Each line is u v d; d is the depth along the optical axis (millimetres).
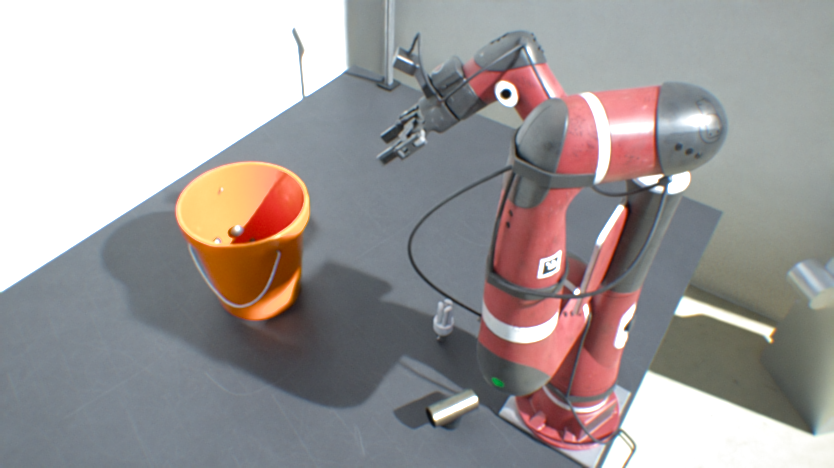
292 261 1330
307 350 1364
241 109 2093
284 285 1360
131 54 1646
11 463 1157
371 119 2003
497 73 1059
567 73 2288
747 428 2087
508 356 891
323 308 1448
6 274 1595
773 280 2327
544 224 722
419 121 1151
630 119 672
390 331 1411
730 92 2019
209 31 1840
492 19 2325
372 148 1894
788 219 2161
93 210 1744
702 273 2476
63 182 1627
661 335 1442
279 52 2141
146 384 1286
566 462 1210
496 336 878
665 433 2058
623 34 2095
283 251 1275
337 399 1282
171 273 1501
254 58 2048
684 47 2014
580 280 1028
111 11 1549
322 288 1491
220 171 1360
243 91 2066
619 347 1092
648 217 877
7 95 1415
